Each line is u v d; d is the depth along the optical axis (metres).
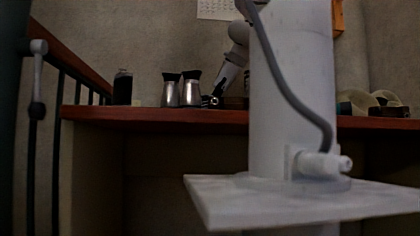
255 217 0.167
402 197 0.197
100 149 0.744
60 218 1.003
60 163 1.022
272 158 0.254
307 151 0.230
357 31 1.231
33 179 0.489
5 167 0.333
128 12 1.105
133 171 1.036
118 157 0.963
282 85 0.226
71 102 1.047
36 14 1.056
